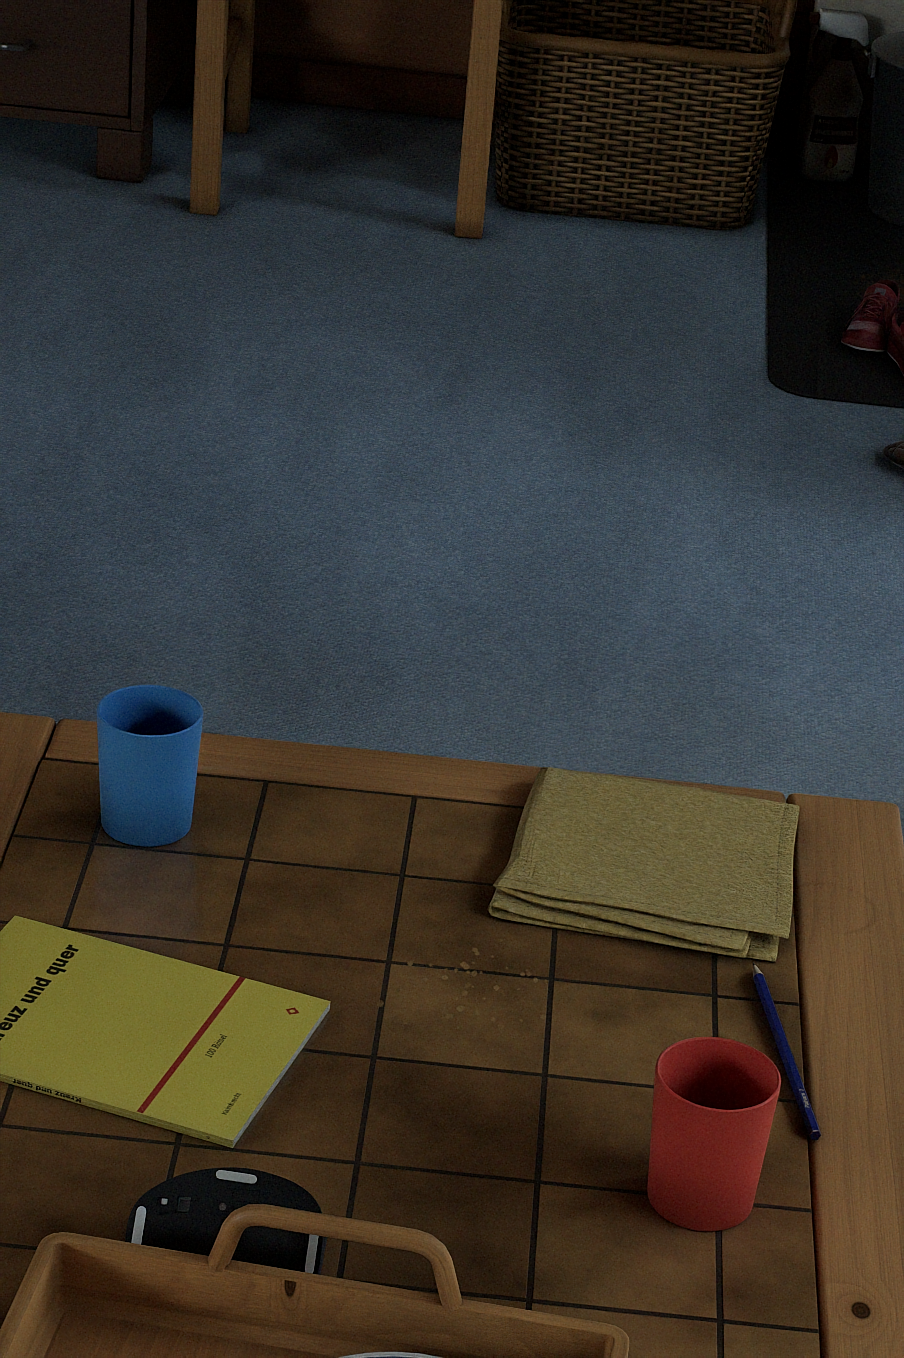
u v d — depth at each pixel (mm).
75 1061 1705
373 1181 1640
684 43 4561
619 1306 1564
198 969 1795
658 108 4280
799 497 3576
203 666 3092
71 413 3627
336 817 1973
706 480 3598
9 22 4267
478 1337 1492
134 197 4312
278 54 4731
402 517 3442
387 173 4489
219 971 1795
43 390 3681
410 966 1827
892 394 3873
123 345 3826
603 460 3627
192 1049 1724
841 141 4569
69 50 4278
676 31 4555
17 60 4292
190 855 1918
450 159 4568
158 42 4362
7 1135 1651
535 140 4319
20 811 1953
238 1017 1755
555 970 1835
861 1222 1640
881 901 1933
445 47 4700
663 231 4359
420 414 3706
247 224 4250
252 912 1866
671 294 4137
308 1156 1655
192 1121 1664
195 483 3479
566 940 1865
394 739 2989
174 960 1802
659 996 1819
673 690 3125
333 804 1987
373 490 3500
